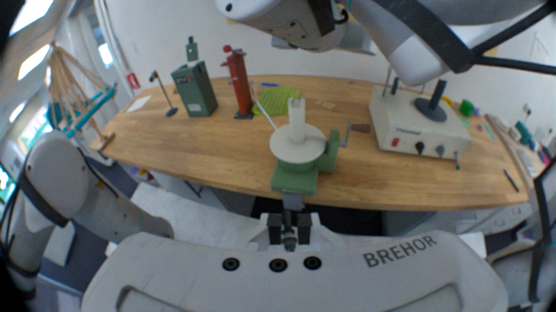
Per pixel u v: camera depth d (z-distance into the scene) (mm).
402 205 345
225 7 117
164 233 374
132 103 871
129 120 712
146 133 599
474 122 535
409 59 95
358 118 556
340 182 398
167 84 968
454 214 489
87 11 520
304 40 196
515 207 373
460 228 601
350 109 593
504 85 413
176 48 766
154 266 54
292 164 370
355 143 479
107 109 1353
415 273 50
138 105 820
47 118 1073
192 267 59
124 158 506
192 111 605
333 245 86
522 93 339
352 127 314
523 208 359
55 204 75
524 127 364
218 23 652
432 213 521
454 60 63
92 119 486
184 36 708
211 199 754
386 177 395
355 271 59
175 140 544
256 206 1188
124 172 1581
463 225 568
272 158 461
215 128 566
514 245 80
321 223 1077
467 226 576
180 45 751
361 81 751
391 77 706
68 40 515
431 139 370
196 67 484
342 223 1063
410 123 373
